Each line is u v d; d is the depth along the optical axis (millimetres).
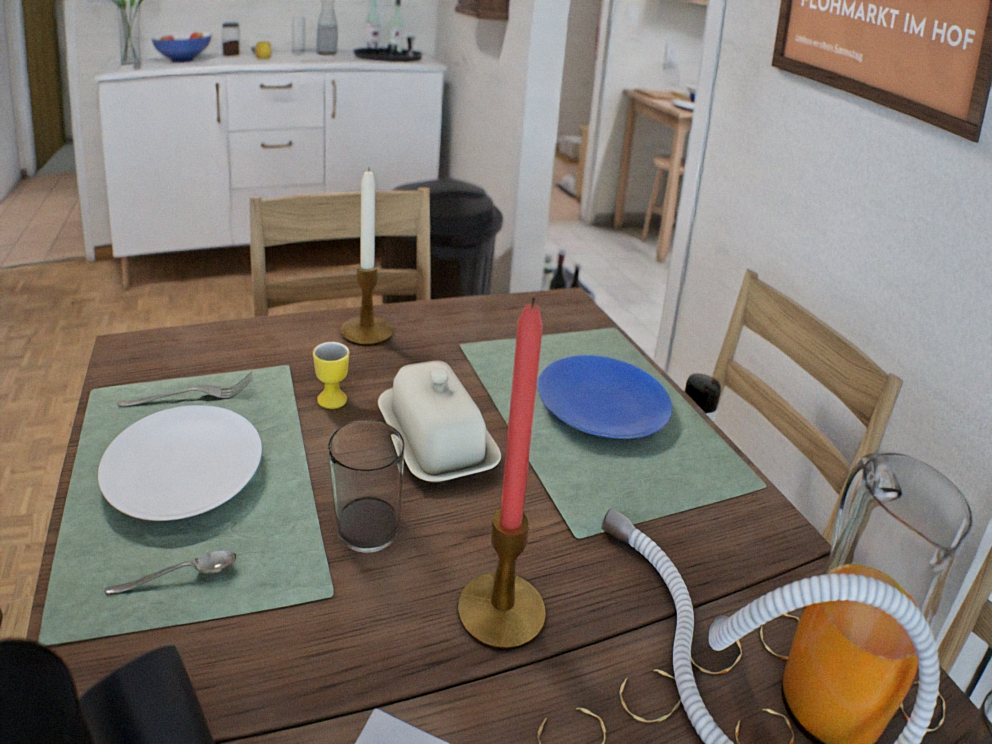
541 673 599
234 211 2929
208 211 2879
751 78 1387
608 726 558
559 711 567
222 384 914
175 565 622
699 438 933
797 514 819
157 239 2828
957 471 1003
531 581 691
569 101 5726
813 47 1197
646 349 2952
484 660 604
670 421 962
